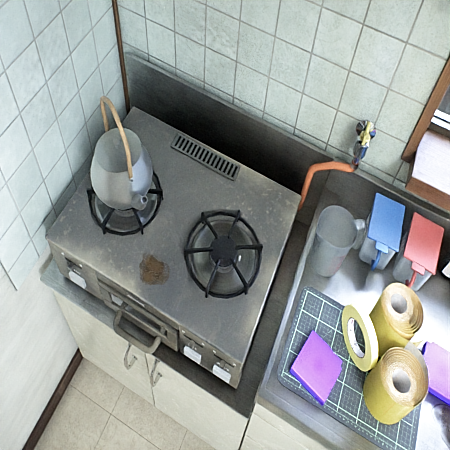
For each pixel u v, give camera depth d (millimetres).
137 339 1226
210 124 1425
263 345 1290
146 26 1335
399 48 1002
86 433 1780
